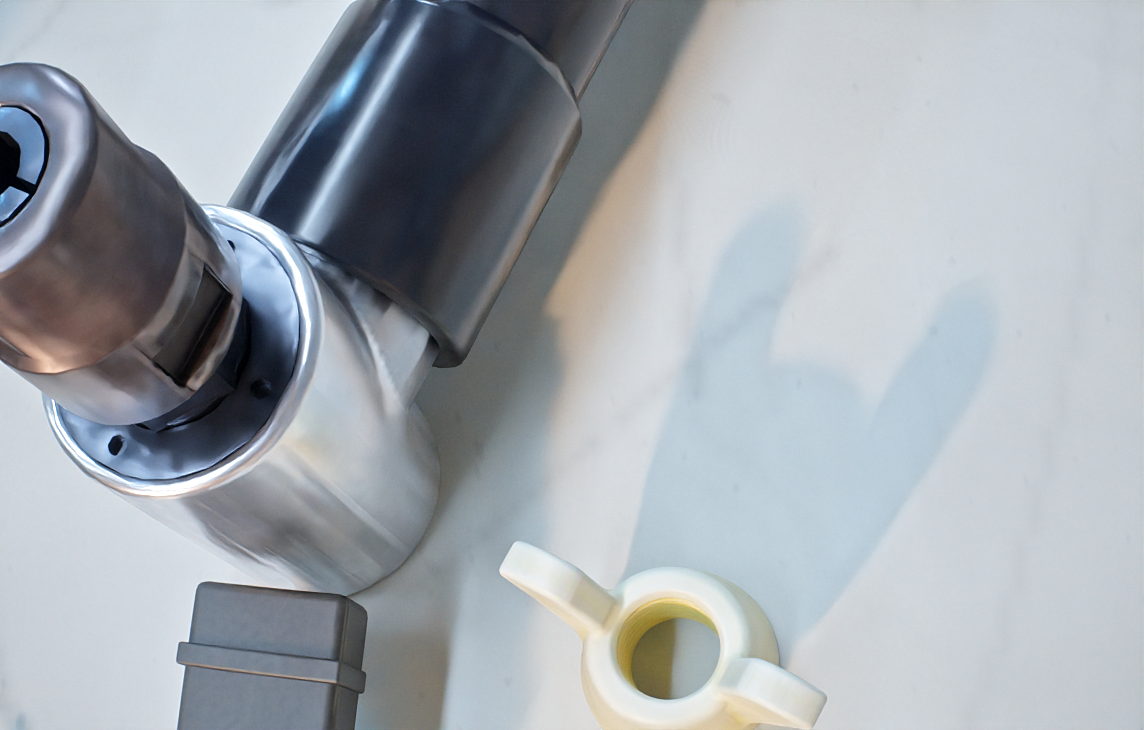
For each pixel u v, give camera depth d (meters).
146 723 0.153
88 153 0.087
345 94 0.137
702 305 0.161
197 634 0.135
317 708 0.130
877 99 0.167
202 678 0.133
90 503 0.164
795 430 0.154
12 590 0.162
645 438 0.156
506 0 0.143
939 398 0.152
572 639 0.149
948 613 0.144
